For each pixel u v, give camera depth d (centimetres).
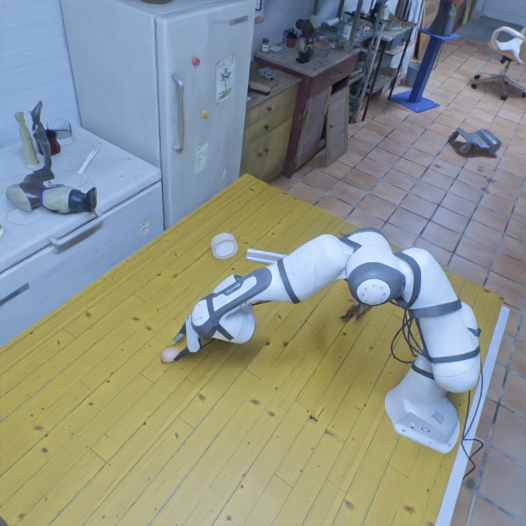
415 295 94.2
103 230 170.5
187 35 160.9
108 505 103.1
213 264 165.8
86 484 105.7
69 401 120.2
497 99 537.3
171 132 178.7
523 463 199.4
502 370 236.4
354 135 419.5
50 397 120.4
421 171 384.2
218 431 119.1
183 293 153.5
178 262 164.4
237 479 110.7
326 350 143.1
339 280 167.7
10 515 99.2
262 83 280.0
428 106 490.9
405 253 96.5
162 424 118.7
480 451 201.1
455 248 309.9
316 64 303.2
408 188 360.9
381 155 396.8
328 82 318.9
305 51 293.9
